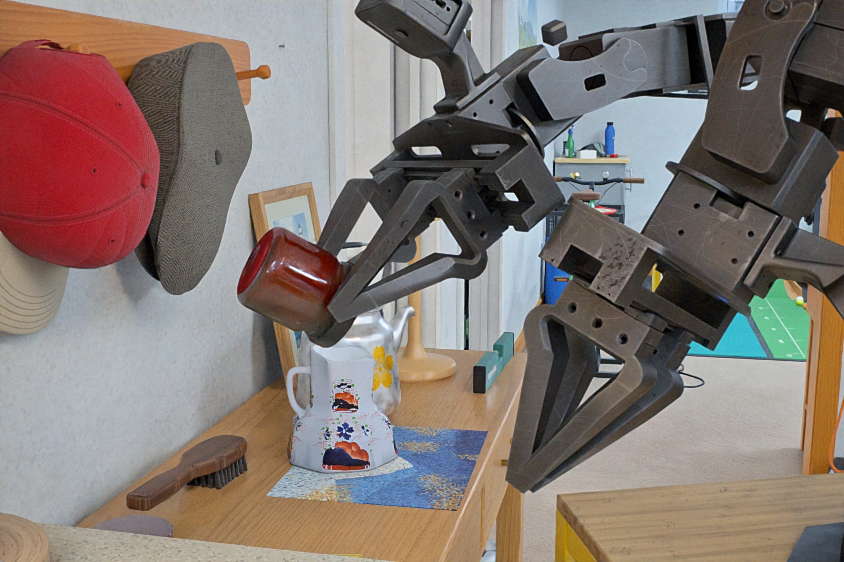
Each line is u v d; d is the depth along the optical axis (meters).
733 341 5.115
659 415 3.895
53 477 0.976
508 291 4.458
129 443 1.125
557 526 0.950
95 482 1.054
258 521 0.999
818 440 2.936
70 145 0.792
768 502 0.926
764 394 4.181
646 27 0.547
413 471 1.137
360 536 0.964
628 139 7.114
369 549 0.935
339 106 1.816
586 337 0.376
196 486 1.092
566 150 6.487
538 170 0.454
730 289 0.368
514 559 1.713
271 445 1.229
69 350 0.997
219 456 1.079
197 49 1.016
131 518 0.931
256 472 1.136
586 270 0.359
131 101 0.838
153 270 1.062
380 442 1.155
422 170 0.522
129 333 1.116
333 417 1.143
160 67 1.010
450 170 0.493
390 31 0.505
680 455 3.437
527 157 0.451
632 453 3.459
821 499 0.932
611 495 0.946
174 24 1.193
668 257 0.325
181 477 1.023
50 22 0.909
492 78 0.507
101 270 1.052
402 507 1.035
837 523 0.855
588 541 0.860
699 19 0.529
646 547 0.831
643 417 0.410
